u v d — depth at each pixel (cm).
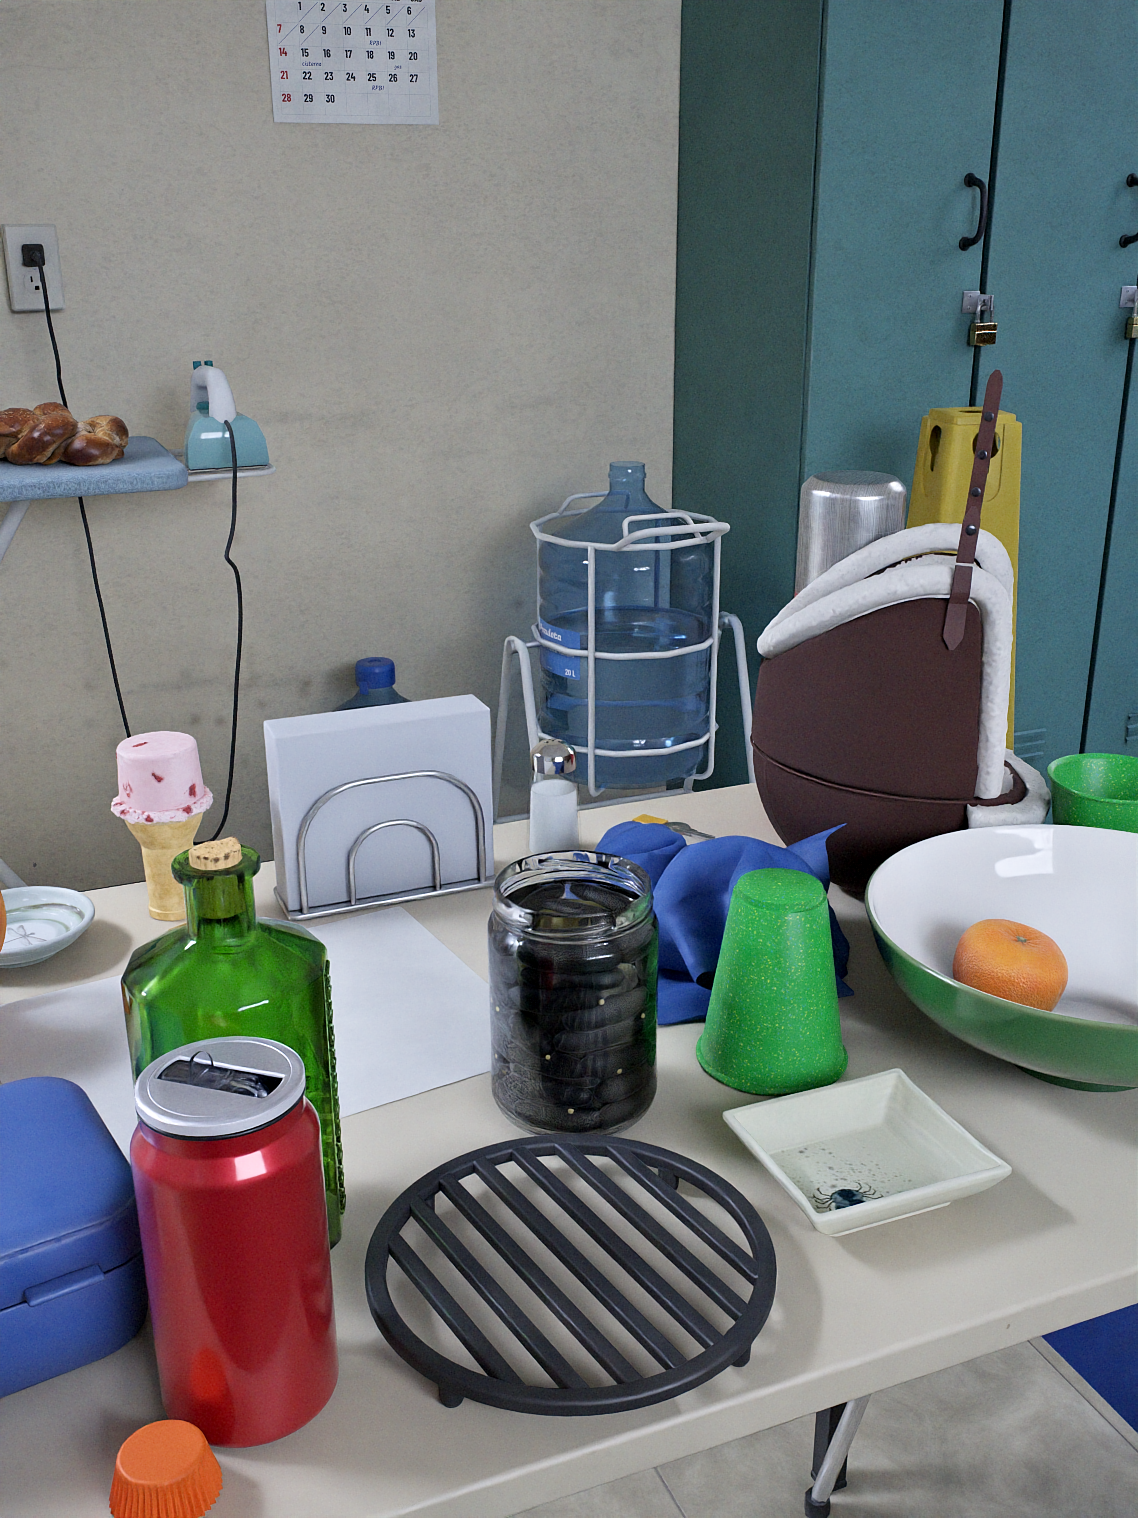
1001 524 204.9
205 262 230.1
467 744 102.2
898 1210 68.9
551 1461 57.6
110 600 241.0
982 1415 157.6
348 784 99.0
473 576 263.8
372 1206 72.1
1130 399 250.2
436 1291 63.9
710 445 257.0
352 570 255.0
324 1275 58.2
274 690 256.5
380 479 251.7
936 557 102.7
